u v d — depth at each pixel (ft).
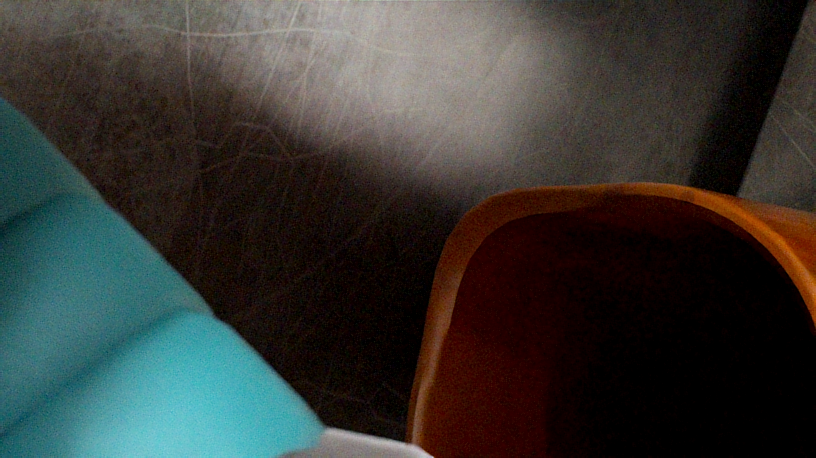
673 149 1.646
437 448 1.146
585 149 1.553
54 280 0.190
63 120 1.158
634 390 1.383
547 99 1.498
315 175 1.333
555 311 1.249
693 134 1.662
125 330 0.190
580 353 1.294
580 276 1.244
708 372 1.442
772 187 1.659
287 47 1.279
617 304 1.299
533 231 1.164
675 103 1.629
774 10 1.703
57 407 0.183
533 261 1.198
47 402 0.184
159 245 1.246
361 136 1.356
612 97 1.560
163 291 0.194
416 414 1.139
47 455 0.181
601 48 1.531
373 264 1.404
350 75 1.330
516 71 1.461
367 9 1.324
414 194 1.415
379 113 1.363
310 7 1.283
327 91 1.318
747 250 1.286
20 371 0.184
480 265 1.163
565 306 1.257
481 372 1.190
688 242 1.230
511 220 1.138
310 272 1.358
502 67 1.447
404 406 1.478
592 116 1.548
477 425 1.193
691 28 1.615
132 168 1.210
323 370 1.398
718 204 1.038
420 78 1.384
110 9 1.160
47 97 1.144
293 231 1.333
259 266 1.319
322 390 1.403
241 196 1.287
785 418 1.491
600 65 1.536
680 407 1.440
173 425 0.183
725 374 1.452
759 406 1.479
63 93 1.152
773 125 1.673
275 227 1.319
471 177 1.458
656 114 1.613
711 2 1.626
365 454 0.188
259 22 1.254
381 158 1.378
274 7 1.259
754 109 1.724
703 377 1.441
